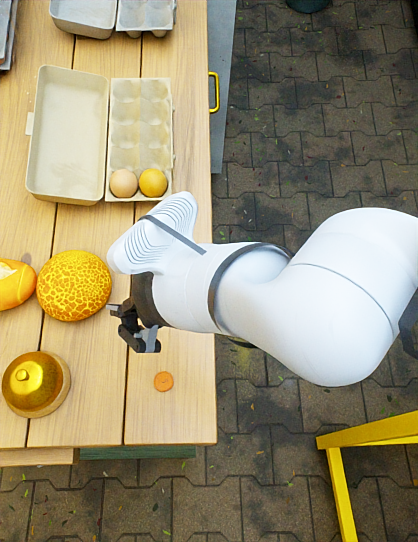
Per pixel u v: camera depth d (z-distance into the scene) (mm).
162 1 930
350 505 1261
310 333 230
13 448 633
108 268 732
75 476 1406
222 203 1773
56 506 1376
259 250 321
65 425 642
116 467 1415
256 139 1888
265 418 1472
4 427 640
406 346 237
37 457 659
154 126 803
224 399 1492
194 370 671
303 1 2103
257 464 1421
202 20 939
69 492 1390
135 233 367
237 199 1780
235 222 1741
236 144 1879
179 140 828
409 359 1548
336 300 229
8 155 812
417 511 1382
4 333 690
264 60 2050
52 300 666
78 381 664
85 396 656
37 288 684
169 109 811
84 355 679
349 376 236
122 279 725
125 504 1378
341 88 1991
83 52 905
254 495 1389
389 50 2069
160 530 1354
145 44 914
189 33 926
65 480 1402
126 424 642
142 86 834
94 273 680
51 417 646
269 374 1525
